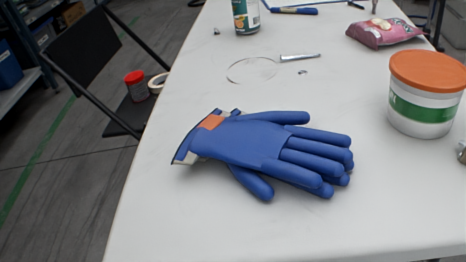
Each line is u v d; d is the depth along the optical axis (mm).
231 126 481
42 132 1801
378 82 630
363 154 502
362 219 429
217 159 497
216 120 491
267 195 432
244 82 632
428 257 431
